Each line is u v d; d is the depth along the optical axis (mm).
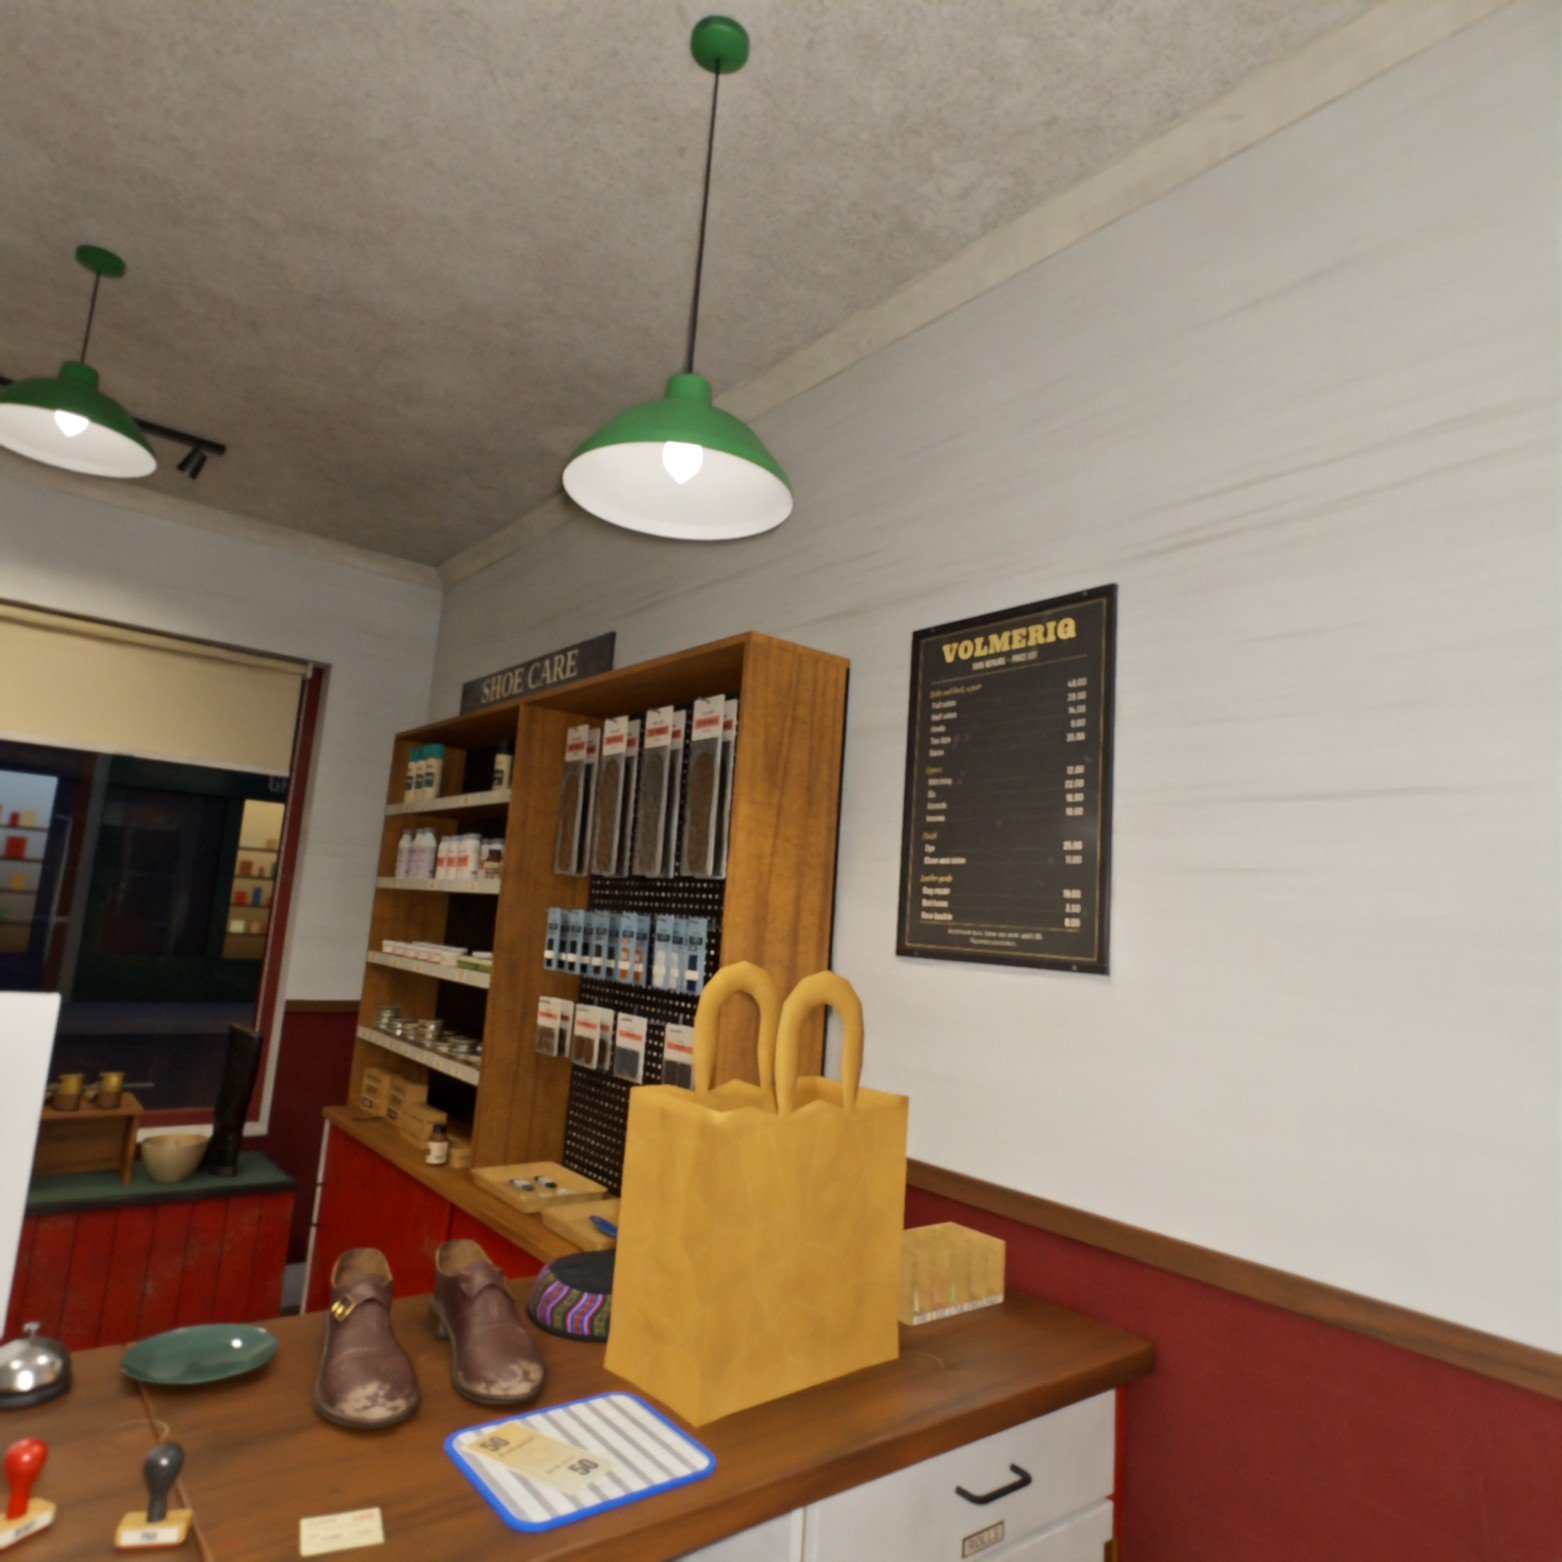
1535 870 1167
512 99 1686
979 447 1947
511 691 2808
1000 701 1805
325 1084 3753
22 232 2130
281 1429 1029
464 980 2743
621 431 1299
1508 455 1252
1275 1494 1279
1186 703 1535
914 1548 1167
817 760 2040
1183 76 1549
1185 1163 1431
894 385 2168
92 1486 910
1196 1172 1417
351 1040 3821
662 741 2369
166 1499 845
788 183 1831
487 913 3298
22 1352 1053
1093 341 1774
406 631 4062
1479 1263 1153
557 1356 1242
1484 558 1255
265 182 1926
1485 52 1343
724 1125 1148
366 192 1934
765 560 2439
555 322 2317
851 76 1592
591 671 2457
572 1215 2252
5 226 2114
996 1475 1259
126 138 1838
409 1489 940
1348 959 1307
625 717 2519
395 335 2418
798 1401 1170
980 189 1812
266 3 1536
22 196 2016
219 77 1684
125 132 1823
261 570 3746
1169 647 1571
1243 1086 1385
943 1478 1203
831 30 1513
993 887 1755
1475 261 1314
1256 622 1469
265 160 1868
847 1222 1279
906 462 2102
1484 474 1269
